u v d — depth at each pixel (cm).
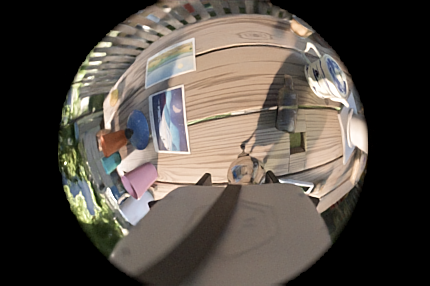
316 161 16.9
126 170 37.4
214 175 24.8
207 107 20.3
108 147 21.1
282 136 18.2
